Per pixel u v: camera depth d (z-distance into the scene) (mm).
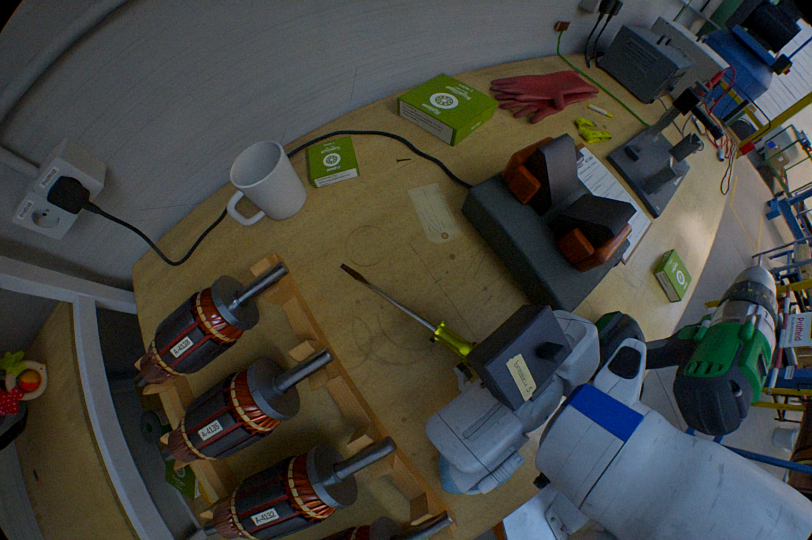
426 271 317
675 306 303
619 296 309
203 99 230
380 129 385
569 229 239
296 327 267
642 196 351
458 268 318
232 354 285
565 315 225
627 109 443
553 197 239
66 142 119
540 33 424
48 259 175
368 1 234
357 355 289
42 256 163
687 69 359
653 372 1044
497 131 388
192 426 169
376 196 346
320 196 347
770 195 1638
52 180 114
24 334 175
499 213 271
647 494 65
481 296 309
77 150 135
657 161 379
